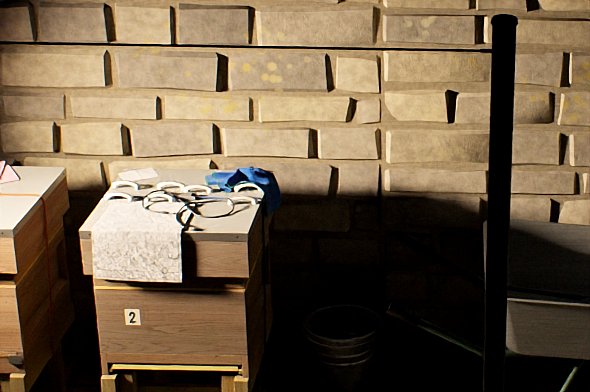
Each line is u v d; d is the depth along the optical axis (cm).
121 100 417.4
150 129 421.4
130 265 356.7
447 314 441.9
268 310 408.9
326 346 414.3
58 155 426.4
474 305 442.5
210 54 412.1
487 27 404.7
